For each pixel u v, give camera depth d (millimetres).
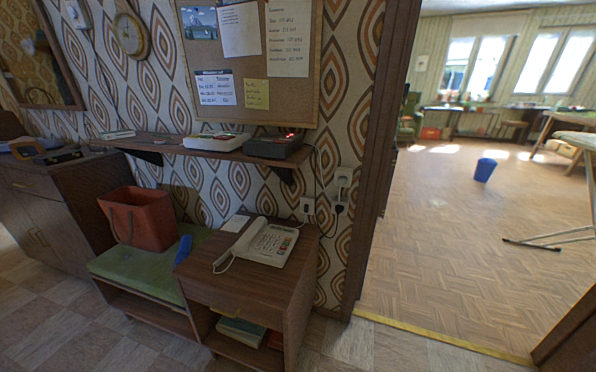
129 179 1208
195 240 1094
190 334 936
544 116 4490
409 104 4878
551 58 4273
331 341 1085
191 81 832
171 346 1063
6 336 1105
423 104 5202
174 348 1055
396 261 1575
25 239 1345
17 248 1698
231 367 985
